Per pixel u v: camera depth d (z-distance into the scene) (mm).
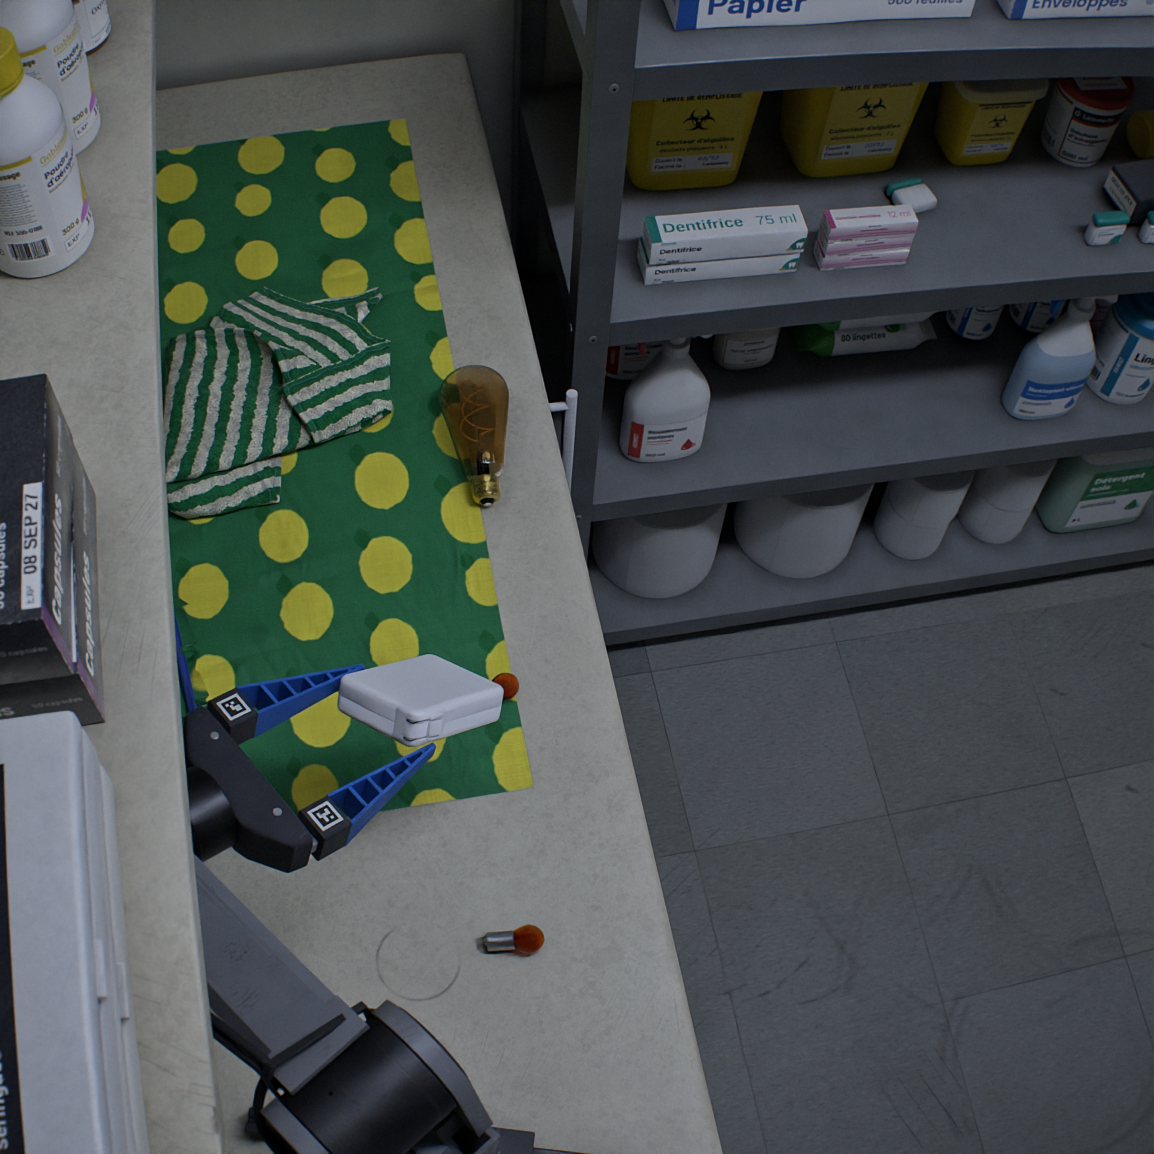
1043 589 2383
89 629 657
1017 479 2148
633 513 1919
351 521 1335
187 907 619
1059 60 1334
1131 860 2141
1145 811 2183
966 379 2016
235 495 1324
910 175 1716
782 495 2094
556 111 1745
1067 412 1995
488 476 1332
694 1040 1111
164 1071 581
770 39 1294
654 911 1160
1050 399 1940
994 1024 2007
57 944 523
